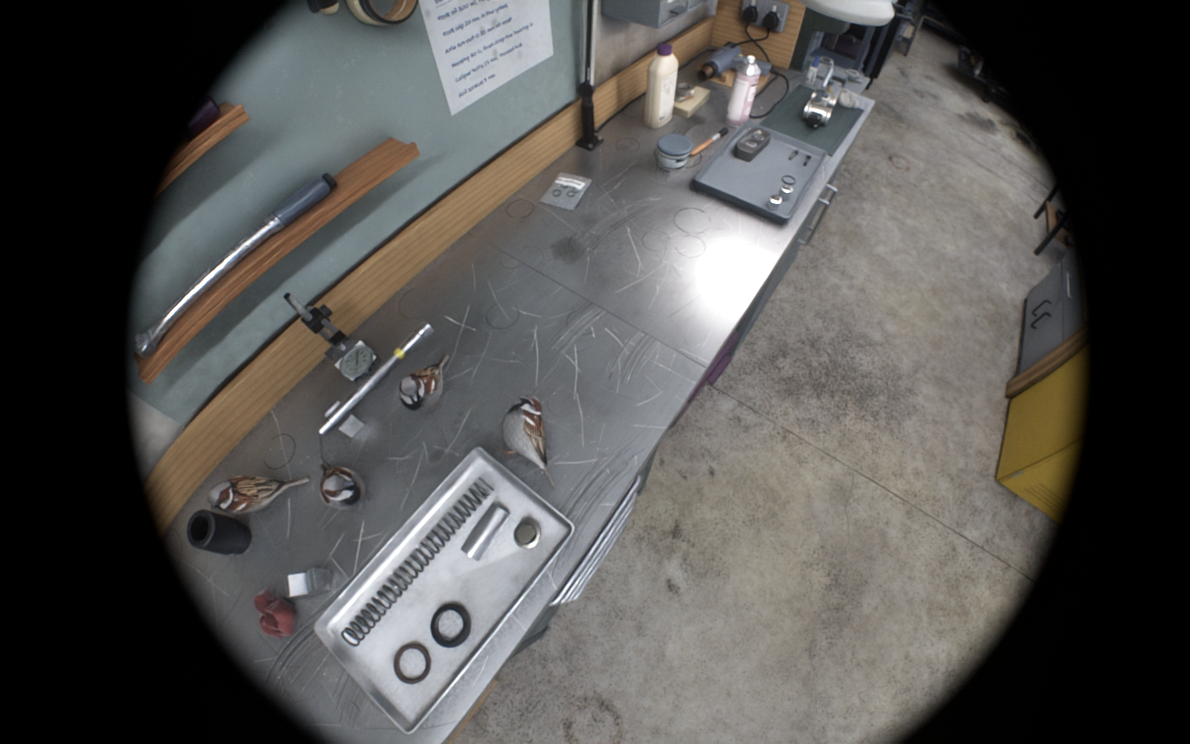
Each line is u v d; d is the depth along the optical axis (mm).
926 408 1692
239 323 603
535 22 774
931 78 3241
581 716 1192
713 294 860
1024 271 2096
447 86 701
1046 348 1568
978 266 2102
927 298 1985
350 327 808
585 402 742
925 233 2216
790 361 1809
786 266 1651
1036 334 1700
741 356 1823
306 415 729
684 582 1389
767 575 1394
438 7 600
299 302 680
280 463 684
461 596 586
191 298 484
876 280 2038
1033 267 2116
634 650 1287
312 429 716
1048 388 1432
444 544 613
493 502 654
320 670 529
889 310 1946
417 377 678
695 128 1154
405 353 744
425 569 603
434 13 601
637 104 1217
